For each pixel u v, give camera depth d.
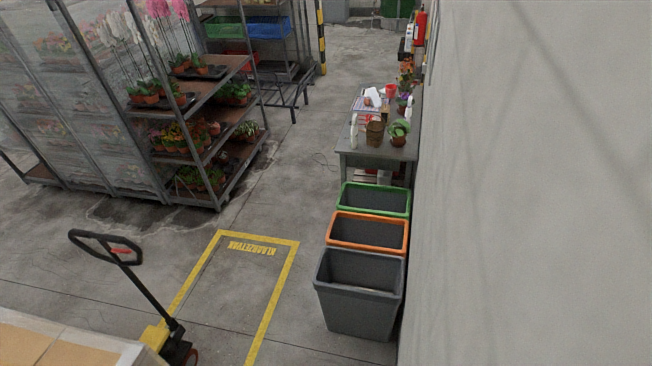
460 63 0.691
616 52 0.152
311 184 3.489
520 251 0.239
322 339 2.274
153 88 2.508
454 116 0.687
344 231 2.397
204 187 3.121
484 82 0.431
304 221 3.102
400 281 1.833
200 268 2.772
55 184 3.458
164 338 1.877
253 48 5.515
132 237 3.077
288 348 2.243
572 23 0.199
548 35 0.235
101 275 2.778
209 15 5.195
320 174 3.604
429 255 0.854
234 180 3.313
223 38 4.937
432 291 0.708
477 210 0.386
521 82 0.282
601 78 0.161
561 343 0.169
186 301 2.551
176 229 3.120
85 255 2.949
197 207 3.328
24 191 3.683
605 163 0.150
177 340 2.054
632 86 0.138
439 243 0.686
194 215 3.246
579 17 0.191
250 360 2.198
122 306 2.551
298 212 3.194
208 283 2.660
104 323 2.455
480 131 0.420
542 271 0.200
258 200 3.353
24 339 1.335
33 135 3.027
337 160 3.773
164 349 1.946
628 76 0.141
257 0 4.637
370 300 1.829
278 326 2.361
